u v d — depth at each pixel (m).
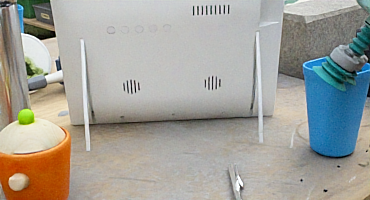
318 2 0.939
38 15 3.876
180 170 0.587
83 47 0.632
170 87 0.671
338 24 0.876
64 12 0.617
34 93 0.839
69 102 0.691
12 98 0.591
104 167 0.599
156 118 0.710
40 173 0.486
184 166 0.596
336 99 0.569
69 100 0.689
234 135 0.670
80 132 0.692
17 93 0.593
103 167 0.600
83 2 0.607
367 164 0.587
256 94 0.691
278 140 0.651
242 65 0.660
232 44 0.643
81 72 0.658
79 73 0.659
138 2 0.609
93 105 0.684
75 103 0.689
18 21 0.583
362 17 0.917
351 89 0.566
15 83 0.589
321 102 0.582
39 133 0.490
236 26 0.630
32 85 0.784
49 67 0.838
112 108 0.686
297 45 0.854
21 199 0.497
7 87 0.585
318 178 0.562
